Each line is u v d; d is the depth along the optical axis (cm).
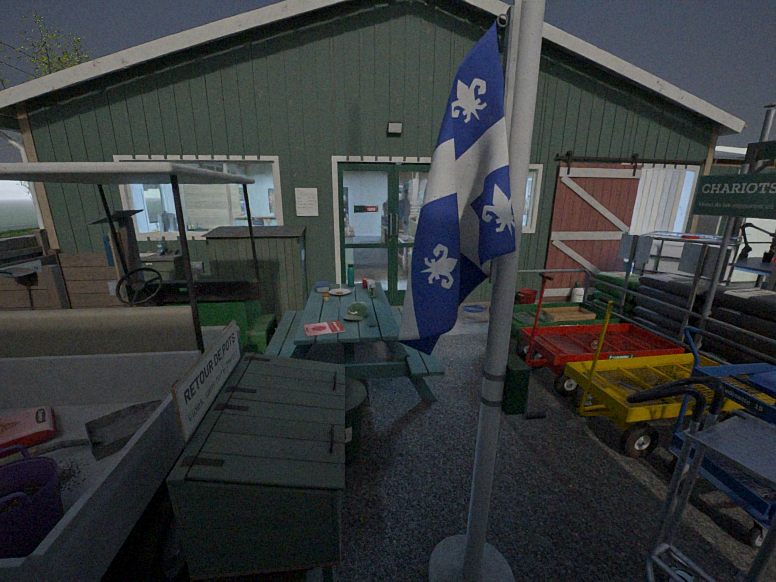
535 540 165.9
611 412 233.8
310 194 463.6
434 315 93.5
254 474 103.2
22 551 95.9
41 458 110.9
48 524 101.5
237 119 429.2
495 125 89.8
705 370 184.0
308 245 483.8
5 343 164.6
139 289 253.4
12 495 90.0
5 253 384.0
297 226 465.8
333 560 112.2
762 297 247.3
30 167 135.6
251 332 299.1
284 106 430.4
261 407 134.6
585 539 165.9
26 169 135.6
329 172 460.6
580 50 425.2
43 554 76.3
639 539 165.2
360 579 148.6
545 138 481.9
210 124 427.1
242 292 293.4
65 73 367.6
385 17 416.6
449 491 194.8
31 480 111.0
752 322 247.8
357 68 429.1
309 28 410.4
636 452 214.7
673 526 133.1
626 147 499.5
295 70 421.5
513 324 339.6
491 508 183.8
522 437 239.0
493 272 102.7
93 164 138.5
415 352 273.7
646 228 633.9
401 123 443.1
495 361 109.1
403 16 418.6
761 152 507.2
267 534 105.7
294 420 131.4
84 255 440.5
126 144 421.7
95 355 166.4
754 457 99.8
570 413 265.4
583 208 512.4
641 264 448.6
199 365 118.5
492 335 107.8
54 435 149.0
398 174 472.3
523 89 87.0
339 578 149.0
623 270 650.0
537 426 250.5
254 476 102.4
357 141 453.8
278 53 414.0
